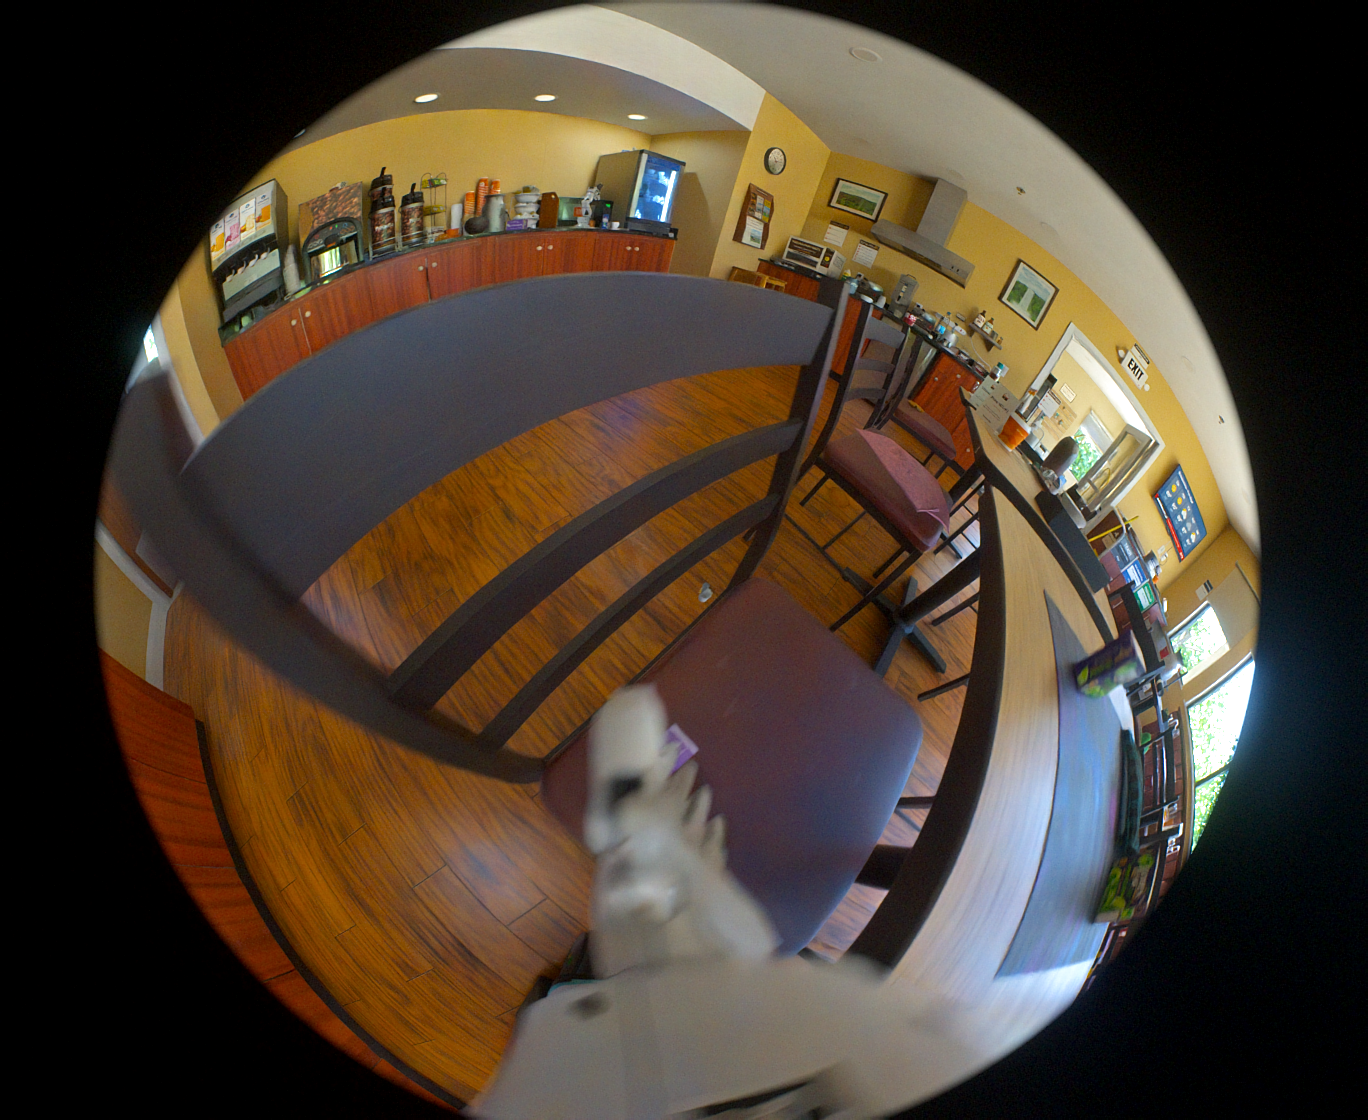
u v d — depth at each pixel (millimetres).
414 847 438
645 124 877
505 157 777
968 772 99
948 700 950
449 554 887
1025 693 119
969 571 749
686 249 1965
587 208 1328
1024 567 201
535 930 408
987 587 190
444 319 56
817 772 320
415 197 569
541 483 1118
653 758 77
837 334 216
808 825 282
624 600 243
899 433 2294
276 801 294
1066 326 852
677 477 203
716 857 137
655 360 138
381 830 426
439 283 1108
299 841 272
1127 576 1074
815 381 246
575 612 882
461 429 87
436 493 1002
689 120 775
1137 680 248
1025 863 59
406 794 507
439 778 560
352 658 79
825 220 1825
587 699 763
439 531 922
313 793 384
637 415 1478
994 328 1484
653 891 51
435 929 321
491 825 538
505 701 711
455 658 126
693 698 345
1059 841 60
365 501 69
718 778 304
